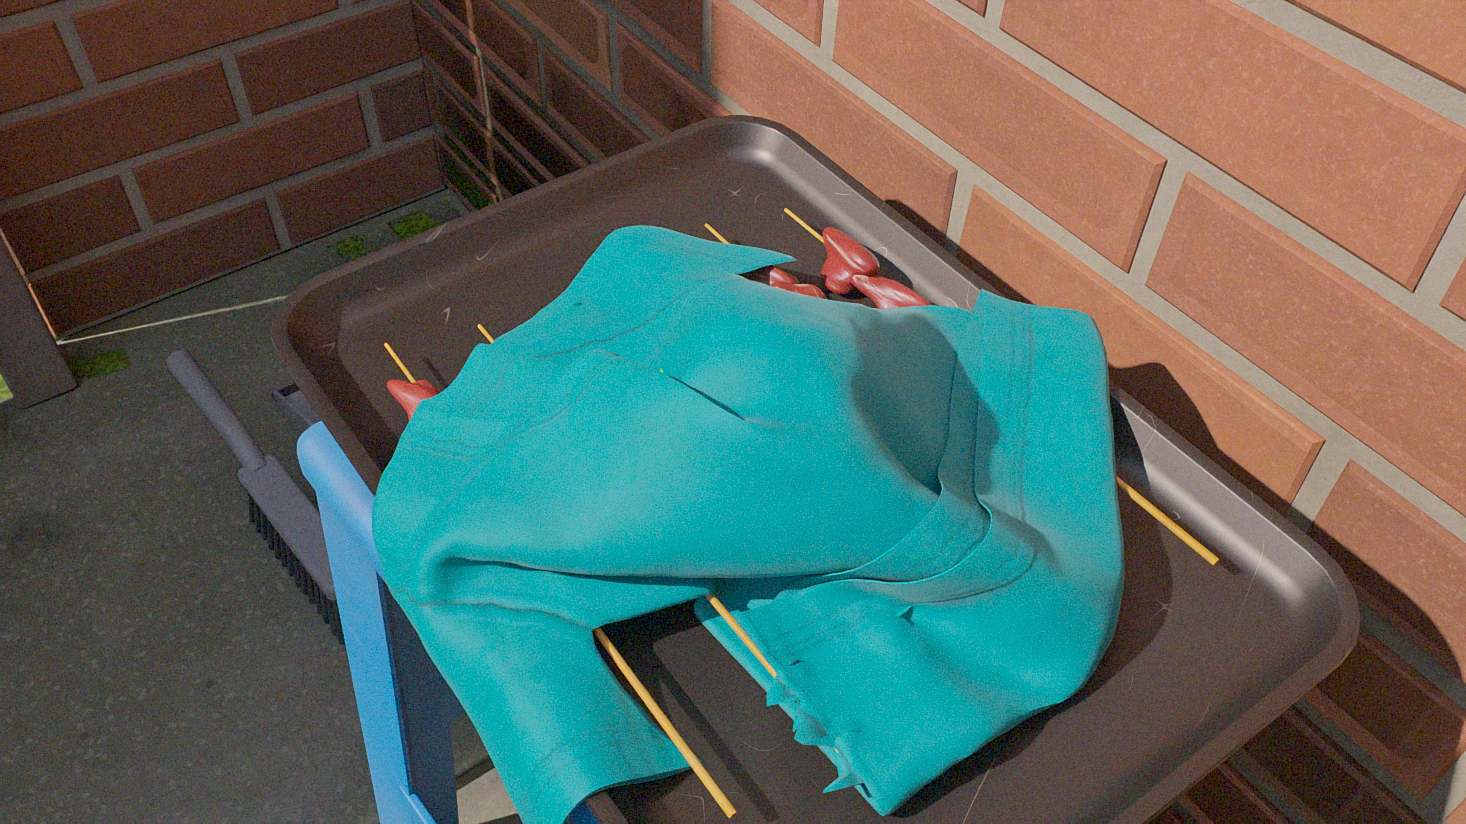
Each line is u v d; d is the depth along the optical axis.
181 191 1.160
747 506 0.410
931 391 0.483
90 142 1.082
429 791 0.794
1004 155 0.614
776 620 0.435
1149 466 0.505
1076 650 0.431
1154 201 0.553
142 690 0.940
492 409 0.478
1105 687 0.442
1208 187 0.524
